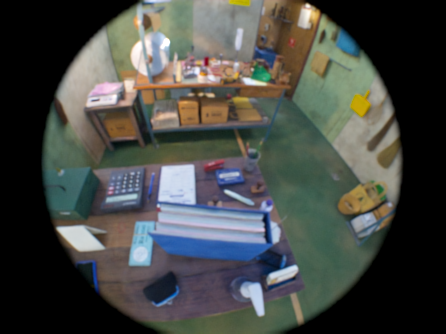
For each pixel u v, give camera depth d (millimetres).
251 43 2277
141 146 1894
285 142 2240
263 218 384
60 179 506
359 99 1713
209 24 1990
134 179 630
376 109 1556
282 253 510
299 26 2554
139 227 517
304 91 2764
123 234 501
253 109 2171
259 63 1881
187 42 2122
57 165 1042
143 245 482
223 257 450
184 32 2013
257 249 344
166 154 1892
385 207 1309
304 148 2195
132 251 465
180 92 2300
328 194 1714
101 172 652
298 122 2626
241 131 2314
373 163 1679
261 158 1989
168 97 2717
